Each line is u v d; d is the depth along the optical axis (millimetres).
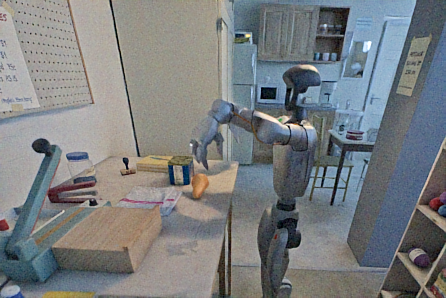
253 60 3626
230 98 2125
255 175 4076
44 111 973
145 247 666
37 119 943
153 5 1343
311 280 2027
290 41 3807
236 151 4318
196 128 857
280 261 1247
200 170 1262
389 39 4033
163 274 611
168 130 1675
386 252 2098
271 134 827
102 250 577
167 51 1447
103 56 1323
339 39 3981
